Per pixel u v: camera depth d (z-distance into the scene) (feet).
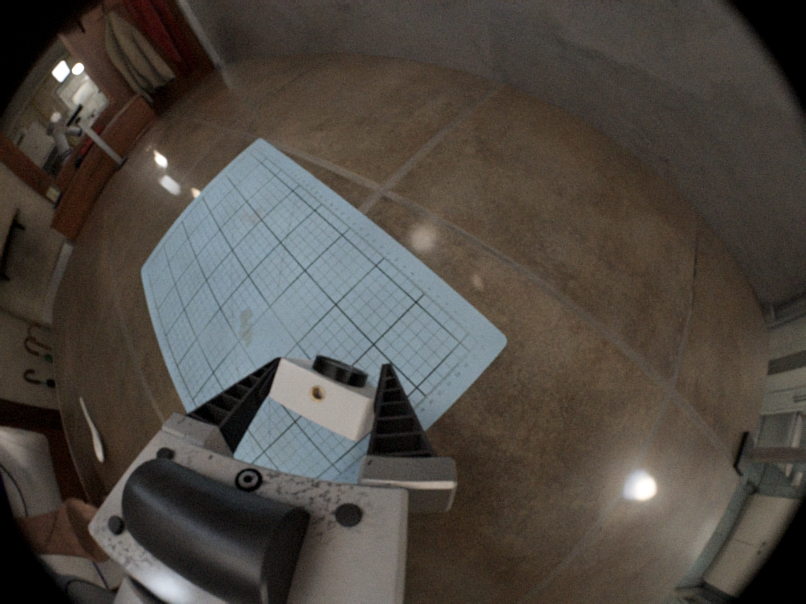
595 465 0.557
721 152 0.392
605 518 0.484
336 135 1.024
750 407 0.390
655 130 0.650
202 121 1.389
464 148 0.920
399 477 0.217
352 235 0.843
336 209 0.882
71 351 0.980
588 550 0.452
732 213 0.512
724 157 0.391
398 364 0.713
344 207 0.880
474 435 0.643
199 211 1.007
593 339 0.670
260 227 0.907
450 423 0.661
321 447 0.666
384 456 0.247
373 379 0.709
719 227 0.639
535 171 0.859
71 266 1.368
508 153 0.895
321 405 0.366
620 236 0.749
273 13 1.083
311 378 0.377
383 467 0.229
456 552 0.534
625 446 0.553
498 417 0.649
